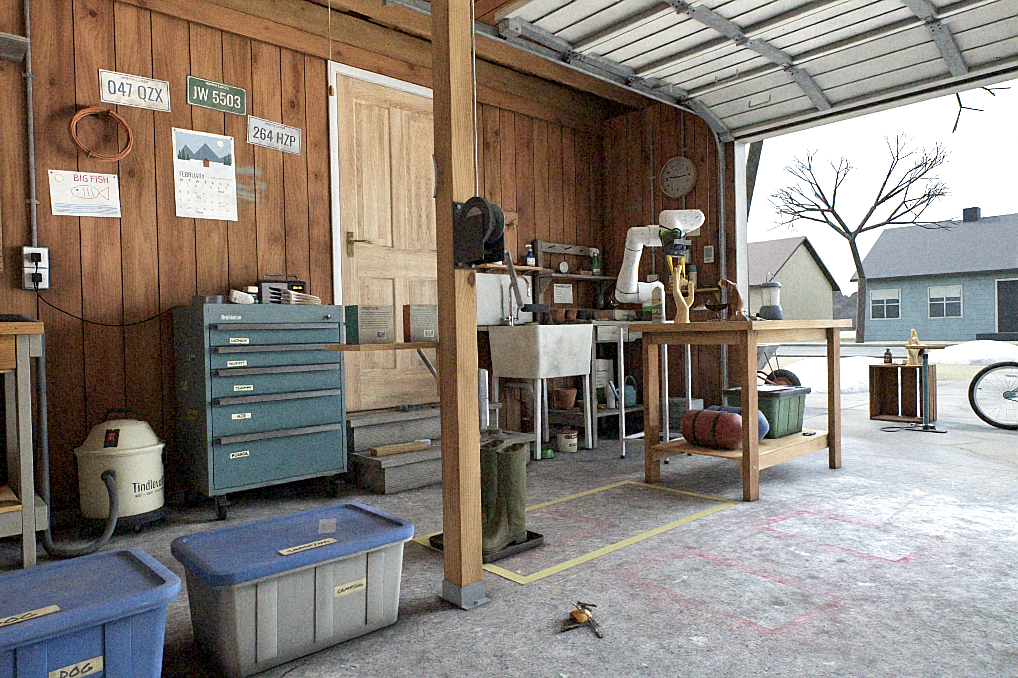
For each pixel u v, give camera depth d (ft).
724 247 15.154
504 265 14.996
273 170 11.826
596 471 12.514
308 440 10.577
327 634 5.668
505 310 15.537
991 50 10.919
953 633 5.719
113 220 10.137
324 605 5.627
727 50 11.625
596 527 8.994
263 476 10.086
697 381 15.948
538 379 13.673
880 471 11.982
